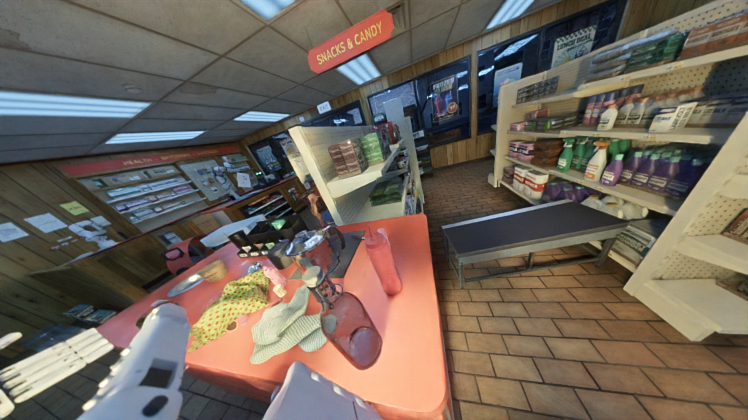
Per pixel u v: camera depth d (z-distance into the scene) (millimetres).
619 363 726
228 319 408
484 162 3747
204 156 3992
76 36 974
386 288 388
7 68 1018
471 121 3514
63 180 2372
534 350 838
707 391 610
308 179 937
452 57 3017
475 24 2387
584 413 642
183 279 804
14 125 1489
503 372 800
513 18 2537
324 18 1444
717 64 781
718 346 690
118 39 1069
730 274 770
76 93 1376
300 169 880
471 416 711
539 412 673
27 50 957
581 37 2673
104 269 1613
